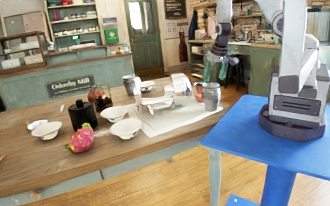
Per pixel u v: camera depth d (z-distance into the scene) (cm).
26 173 57.1
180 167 169.7
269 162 49.9
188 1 508.3
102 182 158.8
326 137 56.4
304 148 53.0
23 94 223.2
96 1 387.1
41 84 229.8
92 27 411.7
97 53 249.5
